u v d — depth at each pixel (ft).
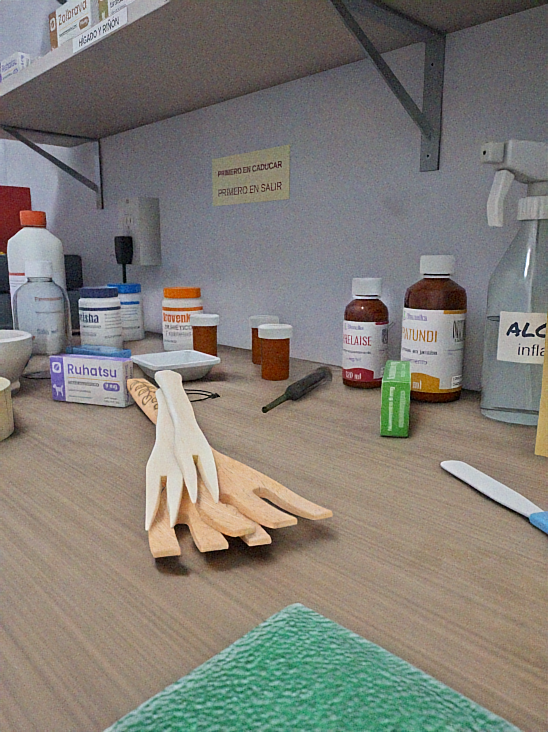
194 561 0.893
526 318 1.522
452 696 0.564
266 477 1.111
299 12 1.757
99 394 1.797
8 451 1.389
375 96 2.170
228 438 1.489
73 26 2.256
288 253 2.612
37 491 1.155
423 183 2.073
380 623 0.744
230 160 2.807
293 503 0.992
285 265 2.636
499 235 1.896
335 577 0.849
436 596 0.802
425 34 1.897
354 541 0.956
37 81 2.464
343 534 0.980
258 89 2.580
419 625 0.740
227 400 1.875
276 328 2.117
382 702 0.553
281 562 0.890
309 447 1.420
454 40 1.919
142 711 0.542
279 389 2.028
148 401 1.496
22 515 1.049
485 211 1.920
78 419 1.658
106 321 2.767
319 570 0.868
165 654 0.686
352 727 0.526
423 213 2.089
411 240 2.140
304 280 2.562
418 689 0.569
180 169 3.121
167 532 0.928
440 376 1.802
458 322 1.785
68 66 2.266
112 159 3.626
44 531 0.989
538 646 0.700
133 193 3.499
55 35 2.369
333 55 2.137
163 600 0.792
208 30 1.900
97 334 2.765
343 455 1.364
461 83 1.921
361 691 0.565
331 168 2.368
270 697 0.558
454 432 1.541
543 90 1.740
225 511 0.960
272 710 0.543
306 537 0.969
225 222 2.905
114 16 1.900
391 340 2.265
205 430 1.556
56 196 4.282
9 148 4.814
